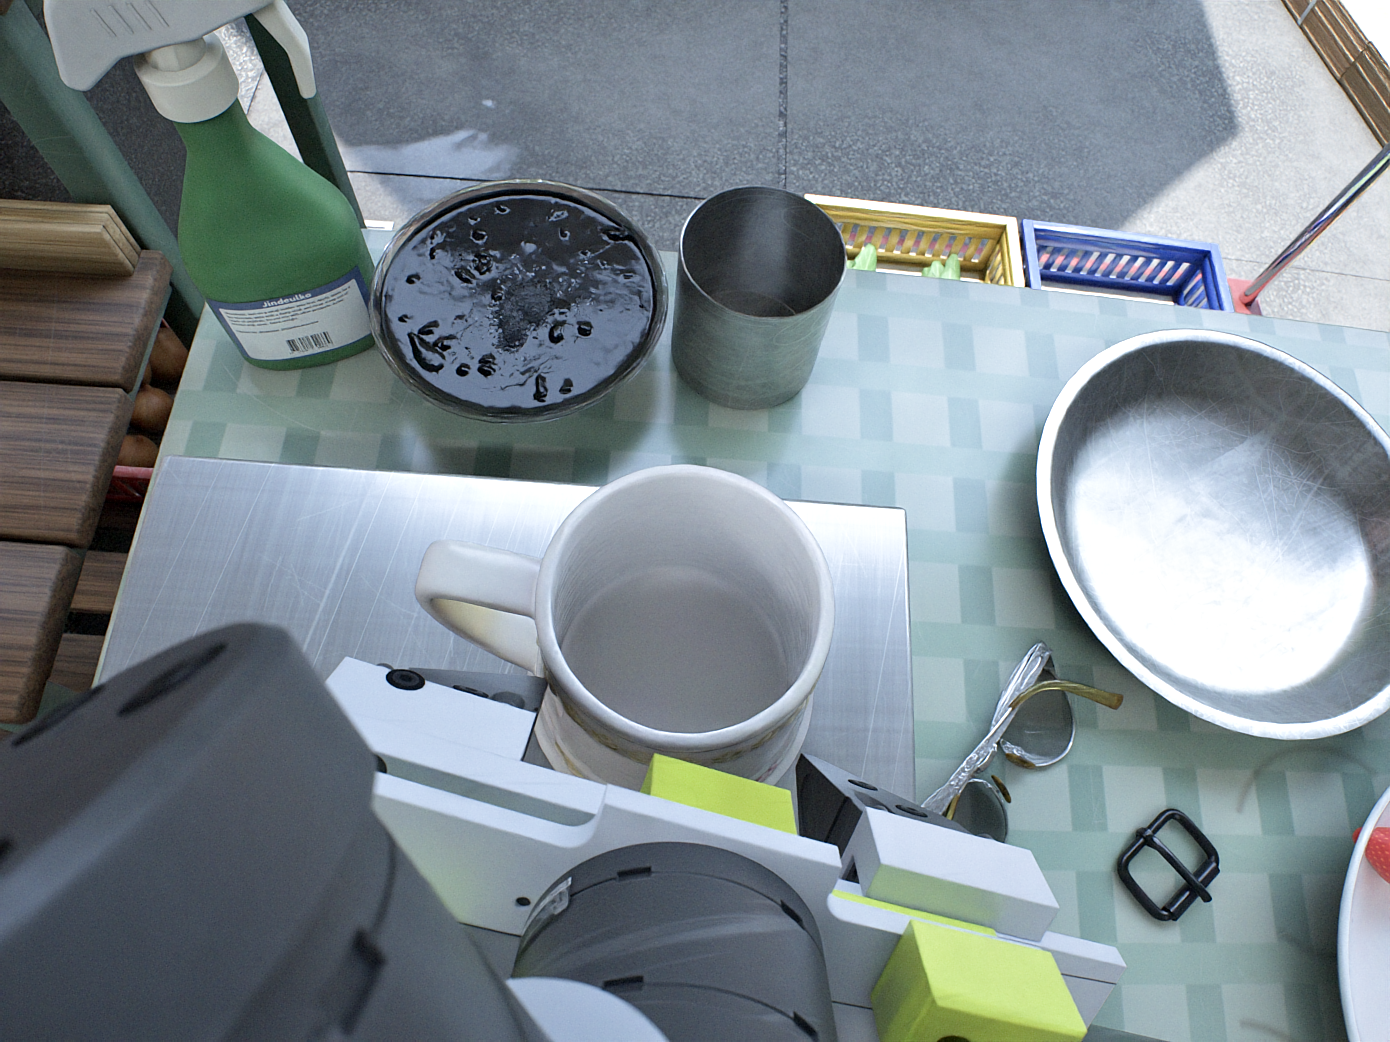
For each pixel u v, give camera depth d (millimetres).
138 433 1135
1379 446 491
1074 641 467
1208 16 1872
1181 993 407
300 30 337
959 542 482
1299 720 427
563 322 462
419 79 1592
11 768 62
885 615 358
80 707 72
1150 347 500
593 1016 86
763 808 174
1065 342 537
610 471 478
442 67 1607
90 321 573
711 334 444
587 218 488
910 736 342
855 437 499
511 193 489
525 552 354
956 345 529
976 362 526
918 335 529
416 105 1568
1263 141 1741
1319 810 445
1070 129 1695
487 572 256
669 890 149
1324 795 448
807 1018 136
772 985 136
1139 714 456
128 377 572
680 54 1670
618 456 482
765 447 492
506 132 1562
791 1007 135
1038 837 428
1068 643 466
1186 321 553
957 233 1252
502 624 306
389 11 1651
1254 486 511
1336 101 1813
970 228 1242
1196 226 1634
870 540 370
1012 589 475
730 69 1667
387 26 1636
